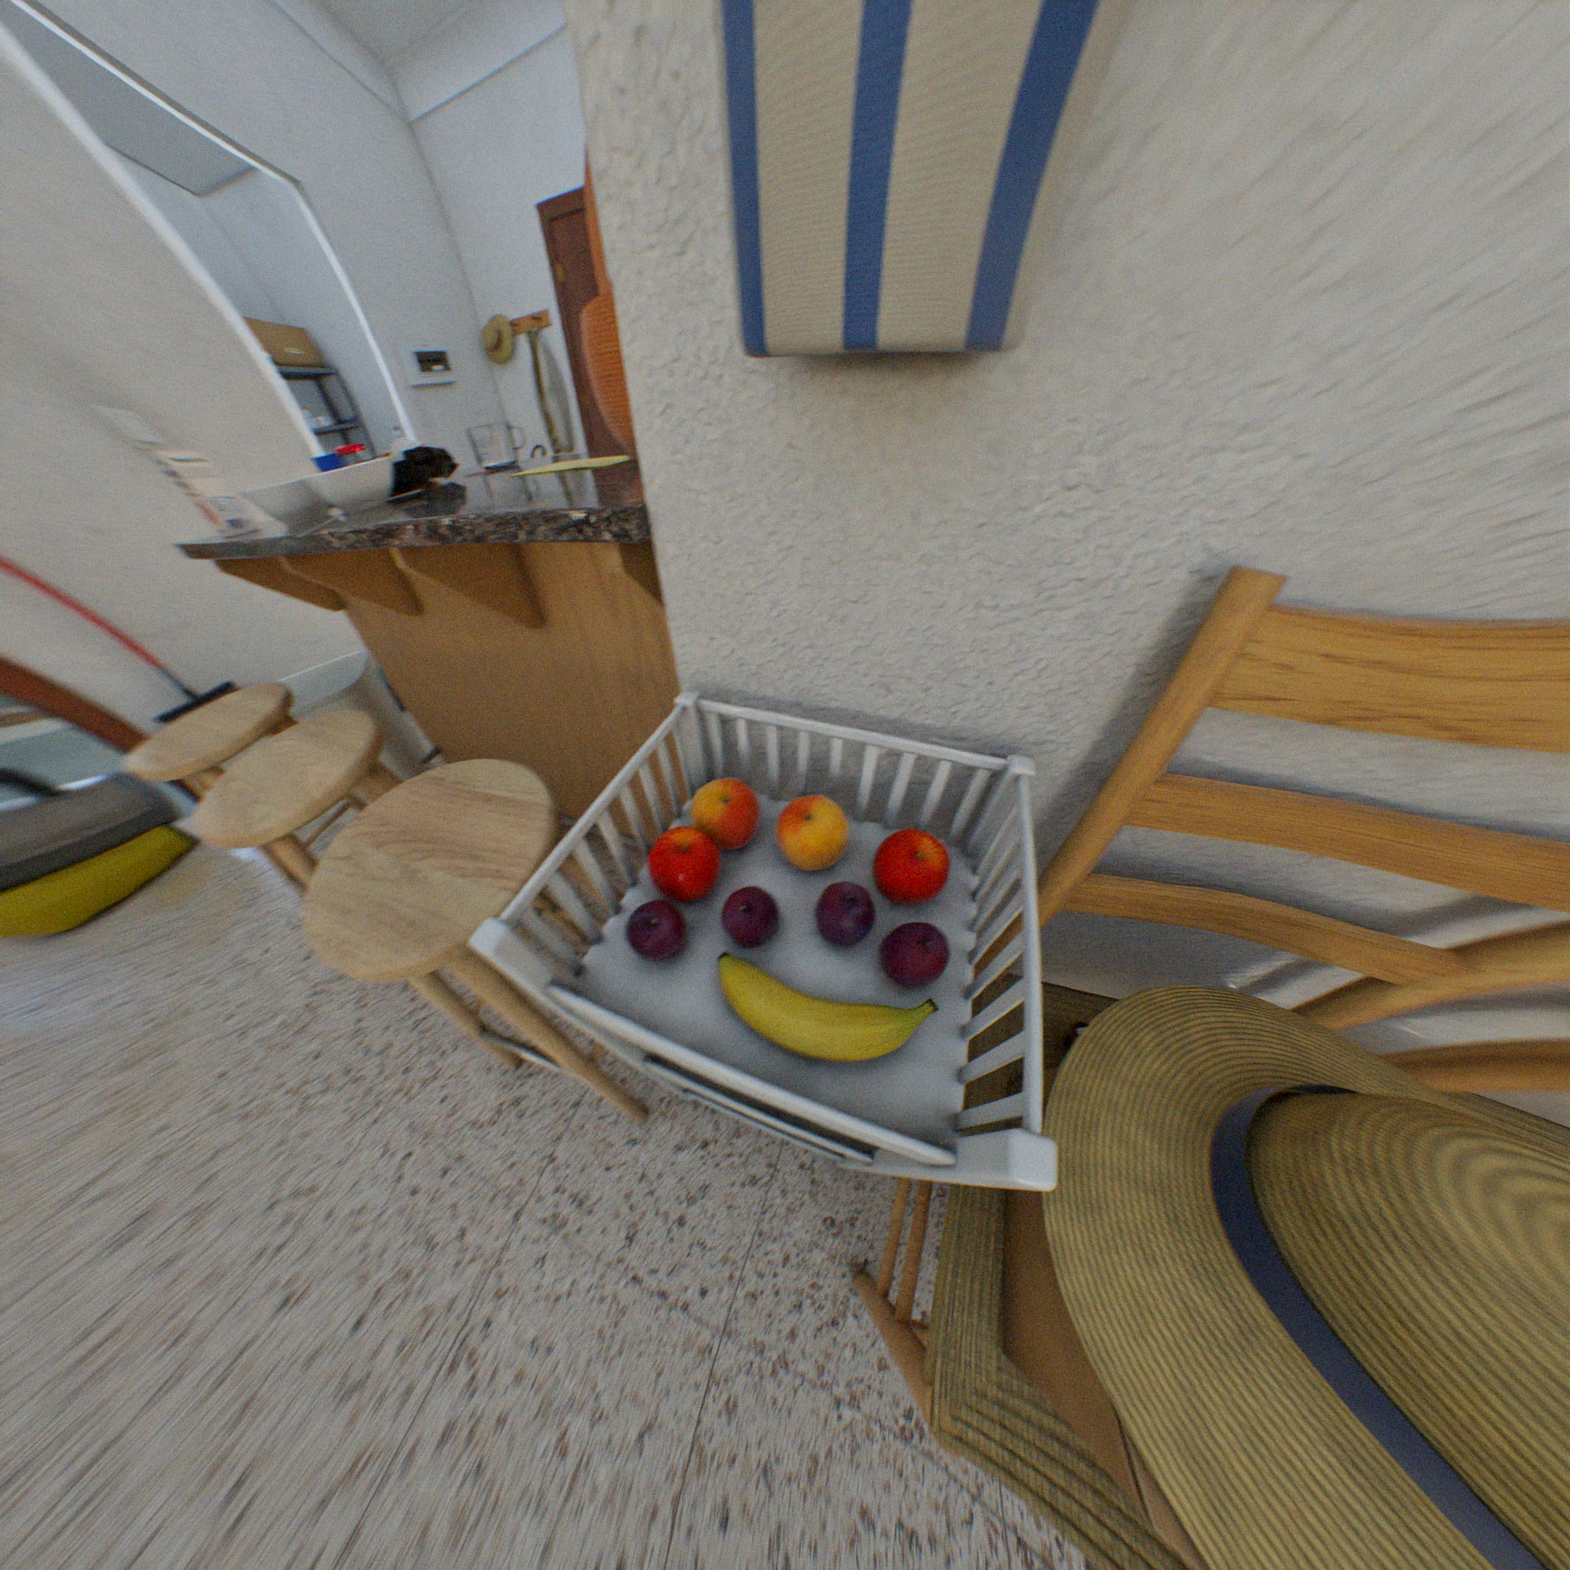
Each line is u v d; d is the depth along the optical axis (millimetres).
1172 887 349
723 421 268
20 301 945
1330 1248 172
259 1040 816
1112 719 311
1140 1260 209
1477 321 144
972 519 259
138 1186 642
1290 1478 167
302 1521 445
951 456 239
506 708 961
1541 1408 141
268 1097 735
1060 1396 216
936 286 130
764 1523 421
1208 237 146
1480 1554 159
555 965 973
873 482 265
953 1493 430
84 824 1016
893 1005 320
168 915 1055
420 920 361
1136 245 153
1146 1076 282
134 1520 464
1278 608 198
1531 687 189
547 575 647
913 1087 279
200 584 1222
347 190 1683
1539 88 126
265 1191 629
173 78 1382
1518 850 228
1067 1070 303
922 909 377
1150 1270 206
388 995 911
